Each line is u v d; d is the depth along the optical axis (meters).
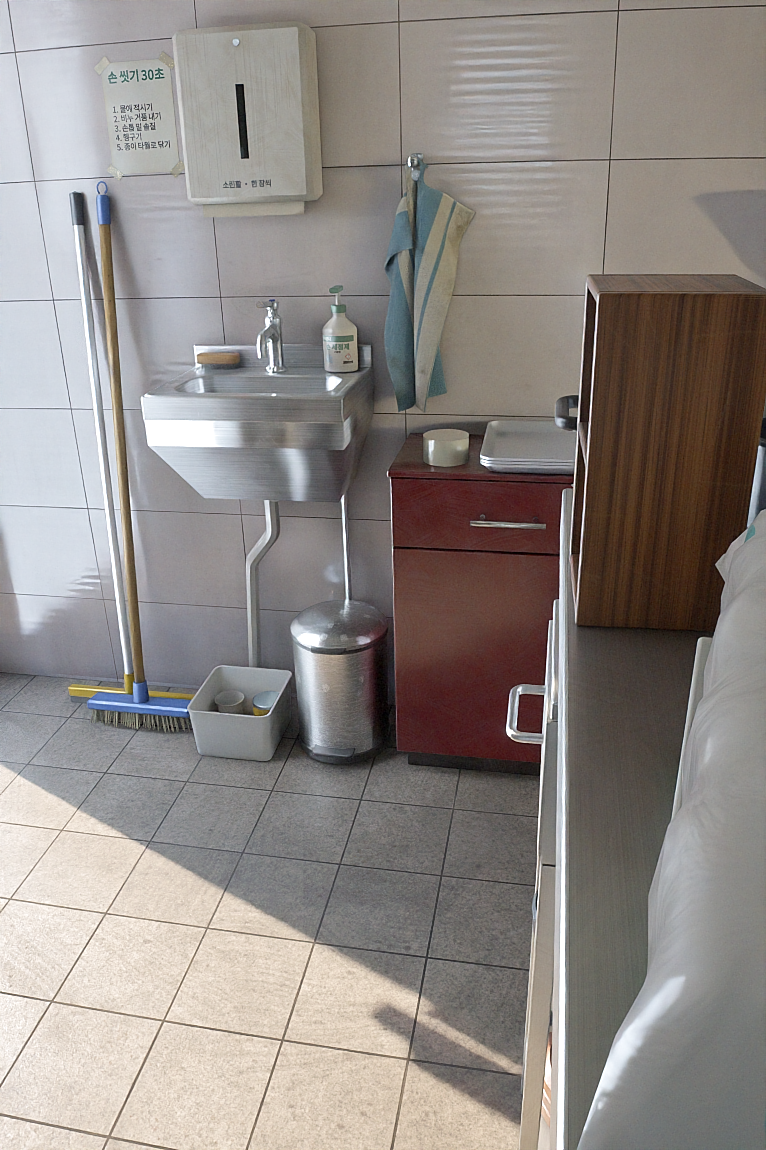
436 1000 1.418
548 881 0.846
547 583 1.712
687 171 1.617
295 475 1.766
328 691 1.932
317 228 1.787
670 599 0.449
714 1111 0.114
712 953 0.128
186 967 1.492
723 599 0.288
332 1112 1.245
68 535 2.206
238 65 1.598
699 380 0.403
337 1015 1.397
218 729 2.005
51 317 1.974
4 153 1.840
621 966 0.263
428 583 1.760
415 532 1.720
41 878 1.695
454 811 1.849
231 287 1.870
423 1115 1.237
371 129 1.690
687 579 0.443
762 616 0.224
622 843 0.313
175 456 1.756
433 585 1.760
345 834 1.793
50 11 1.705
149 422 1.708
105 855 1.752
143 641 2.297
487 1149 1.188
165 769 2.009
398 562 1.754
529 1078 0.968
